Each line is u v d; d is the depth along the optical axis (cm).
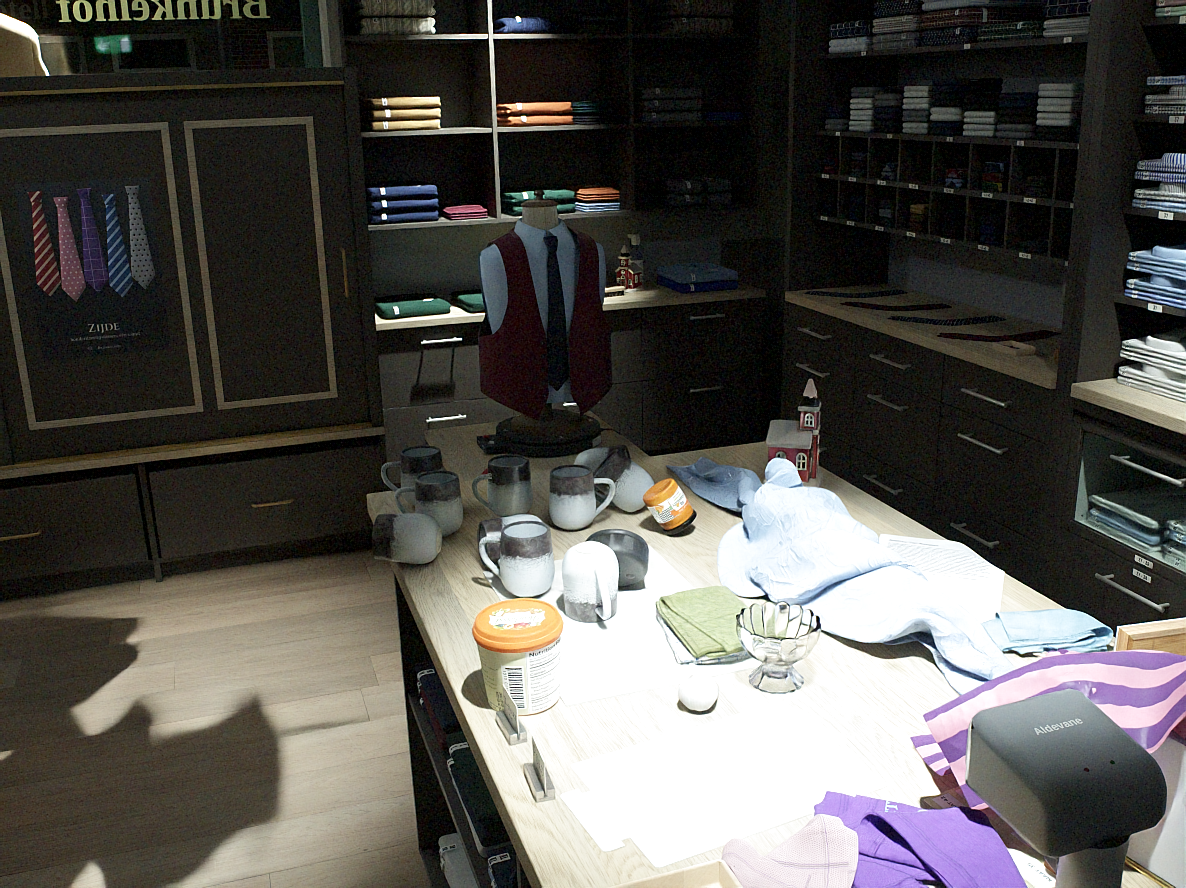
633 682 143.6
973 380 334.7
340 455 407.1
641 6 491.7
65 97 348.3
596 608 159.1
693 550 185.6
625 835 113.8
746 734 131.5
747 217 538.9
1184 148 284.0
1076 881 79.2
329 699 318.9
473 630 136.5
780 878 105.1
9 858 250.9
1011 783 79.6
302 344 395.5
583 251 320.2
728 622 152.6
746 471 206.4
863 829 111.9
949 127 349.2
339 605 378.8
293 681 329.1
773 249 545.1
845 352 402.8
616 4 465.1
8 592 387.1
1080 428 293.9
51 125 349.2
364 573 404.3
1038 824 77.1
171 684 328.4
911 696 138.9
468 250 495.7
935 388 353.5
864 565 156.9
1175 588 268.6
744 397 512.2
